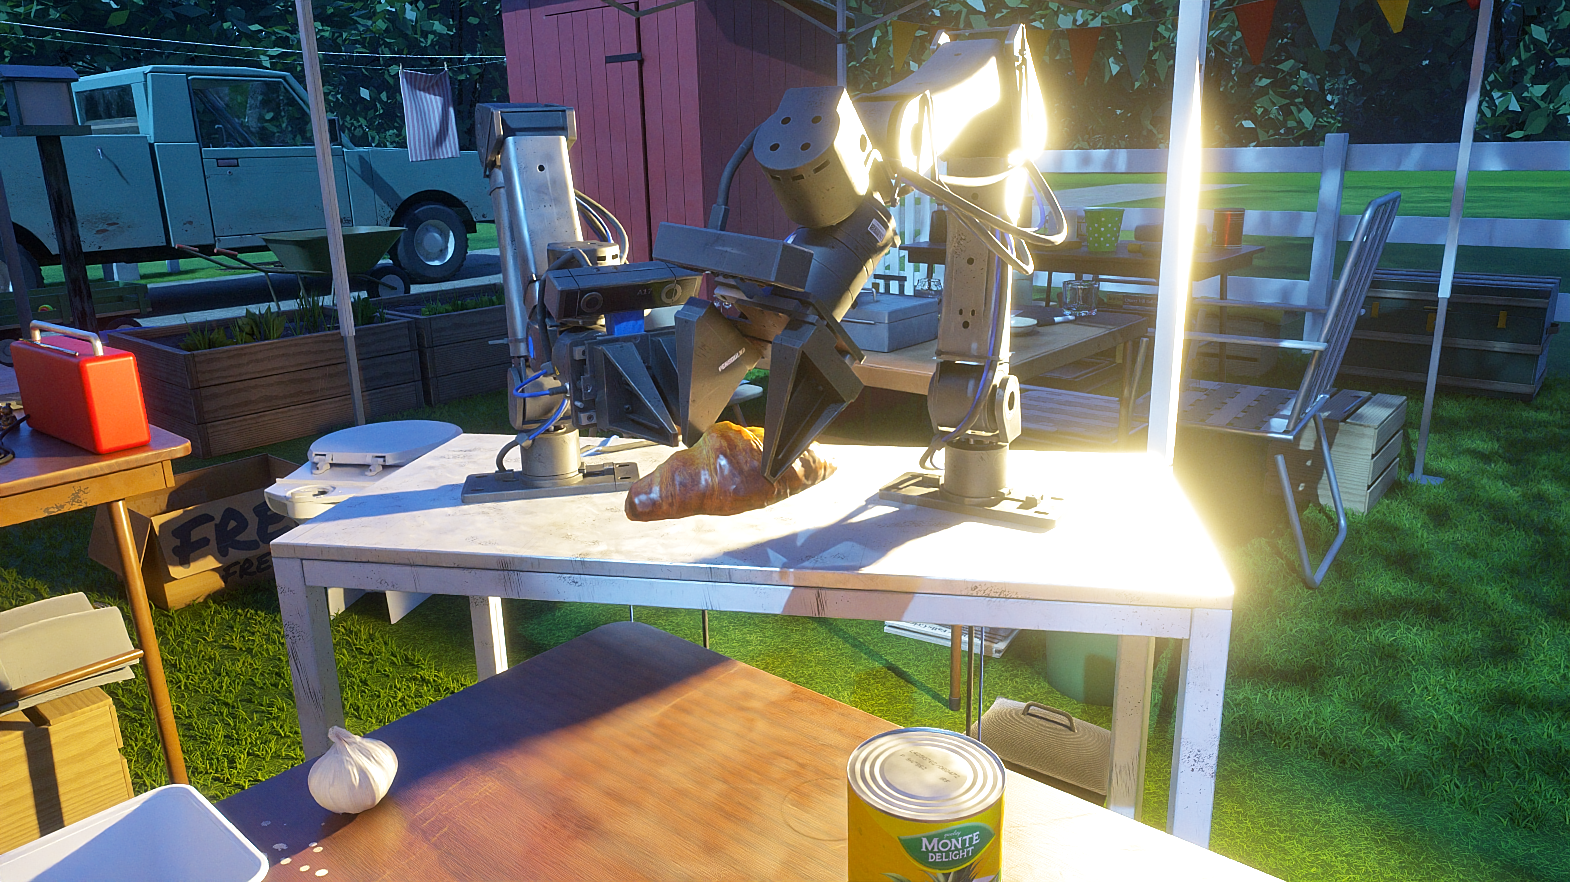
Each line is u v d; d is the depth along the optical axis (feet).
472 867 1.925
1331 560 9.182
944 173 21.739
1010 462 3.913
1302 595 8.597
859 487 3.666
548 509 3.511
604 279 2.608
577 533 3.285
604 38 20.452
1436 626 7.940
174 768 5.211
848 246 2.316
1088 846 1.946
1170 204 4.640
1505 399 14.526
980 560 3.005
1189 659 2.831
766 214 21.239
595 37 20.611
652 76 19.945
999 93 2.955
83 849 1.712
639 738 2.334
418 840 2.004
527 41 22.099
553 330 3.030
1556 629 7.879
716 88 19.612
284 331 15.177
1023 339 7.430
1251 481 11.261
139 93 24.330
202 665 7.774
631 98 20.326
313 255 22.664
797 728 2.360
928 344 7.322
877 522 3.324
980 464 3.343
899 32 14.390
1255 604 8.444
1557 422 13.359
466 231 31.017
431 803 2.117
